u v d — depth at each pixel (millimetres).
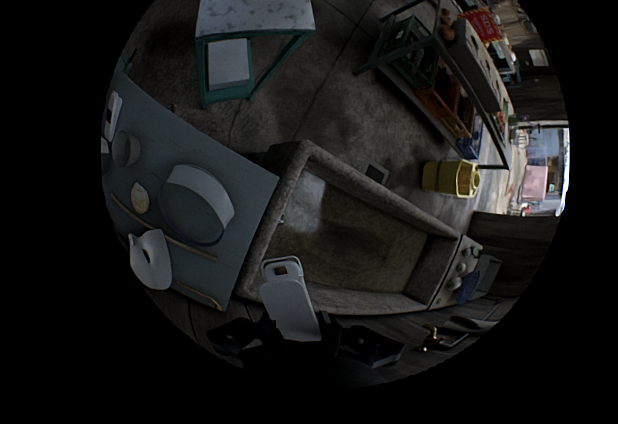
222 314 391
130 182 301
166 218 346
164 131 358
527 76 2568
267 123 1326
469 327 589
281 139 1371
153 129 342
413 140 1988
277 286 147
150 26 806
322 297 753
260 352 79
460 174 2075
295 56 1415
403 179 1912
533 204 4998
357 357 87
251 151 1274
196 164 398
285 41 1375
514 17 1727
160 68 937
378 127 1768
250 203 458
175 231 346
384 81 1817
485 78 1024
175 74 1004
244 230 447
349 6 1655
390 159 1831
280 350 81
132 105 302
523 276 1385
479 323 530
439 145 2218
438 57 1631
